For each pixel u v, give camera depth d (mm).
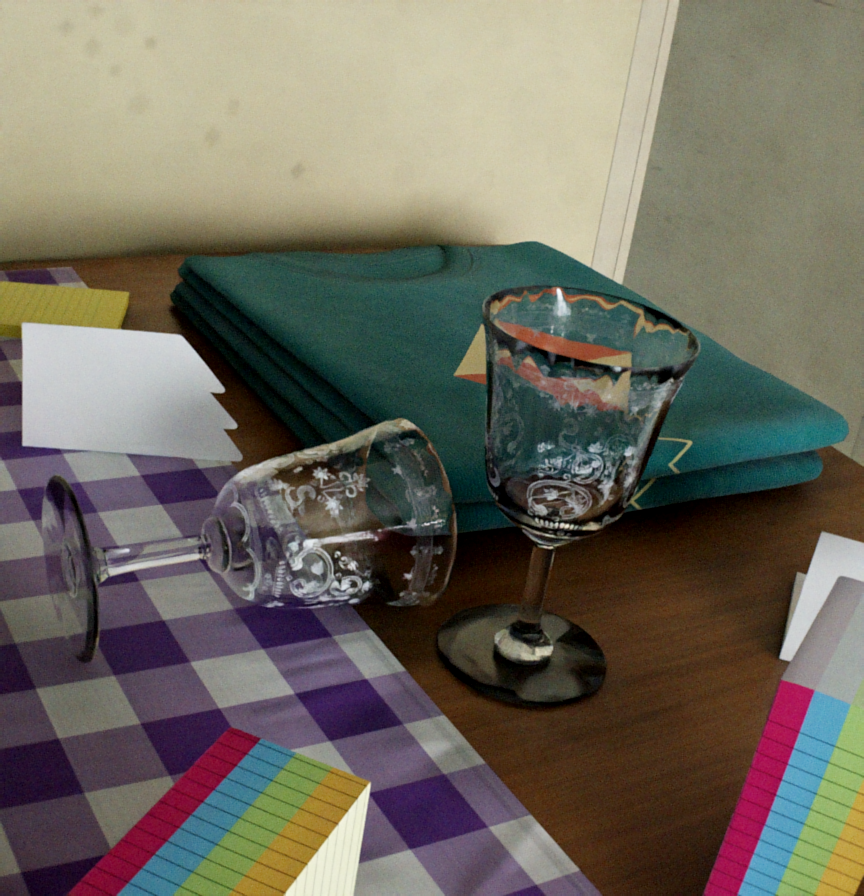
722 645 563
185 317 817
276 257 848
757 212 2030
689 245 2170
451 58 993
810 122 1910
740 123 2032
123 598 524
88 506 586
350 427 648
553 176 1095
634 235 2283
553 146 1080
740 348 2101
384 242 1040
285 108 942
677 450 646
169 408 627
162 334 602
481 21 991
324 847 314
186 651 498
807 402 728
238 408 707
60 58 839
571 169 1101
